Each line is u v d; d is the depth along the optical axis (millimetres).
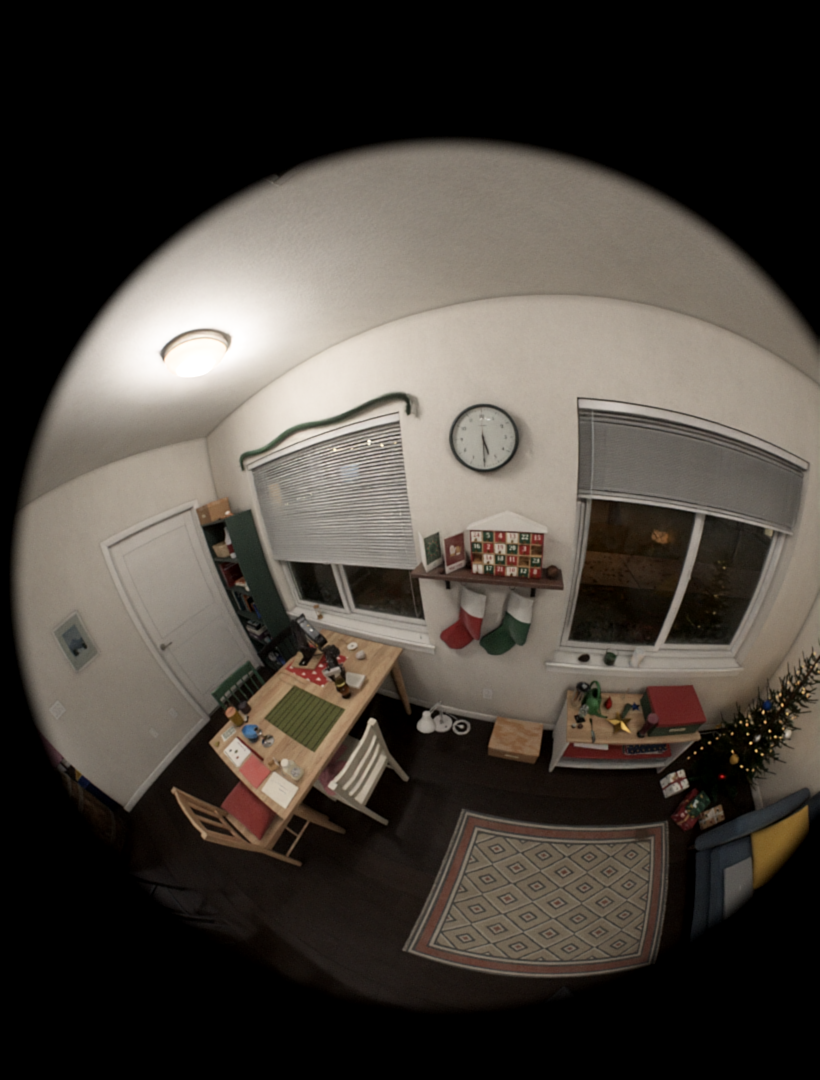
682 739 908
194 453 1466
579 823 1012
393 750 1691
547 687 1529
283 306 459
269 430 1291
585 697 1291
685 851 510
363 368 961
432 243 318
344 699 1326
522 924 472
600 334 603
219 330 403
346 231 208
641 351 572
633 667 1241
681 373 540
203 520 1623
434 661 1741
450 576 1170
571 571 1236
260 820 697
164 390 517
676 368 540
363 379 992
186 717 1435
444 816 1207
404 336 836
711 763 899
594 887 578
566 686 1476
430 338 818
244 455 1401
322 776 1098
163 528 1346
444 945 383
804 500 413
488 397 896
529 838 997
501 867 848
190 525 1627
